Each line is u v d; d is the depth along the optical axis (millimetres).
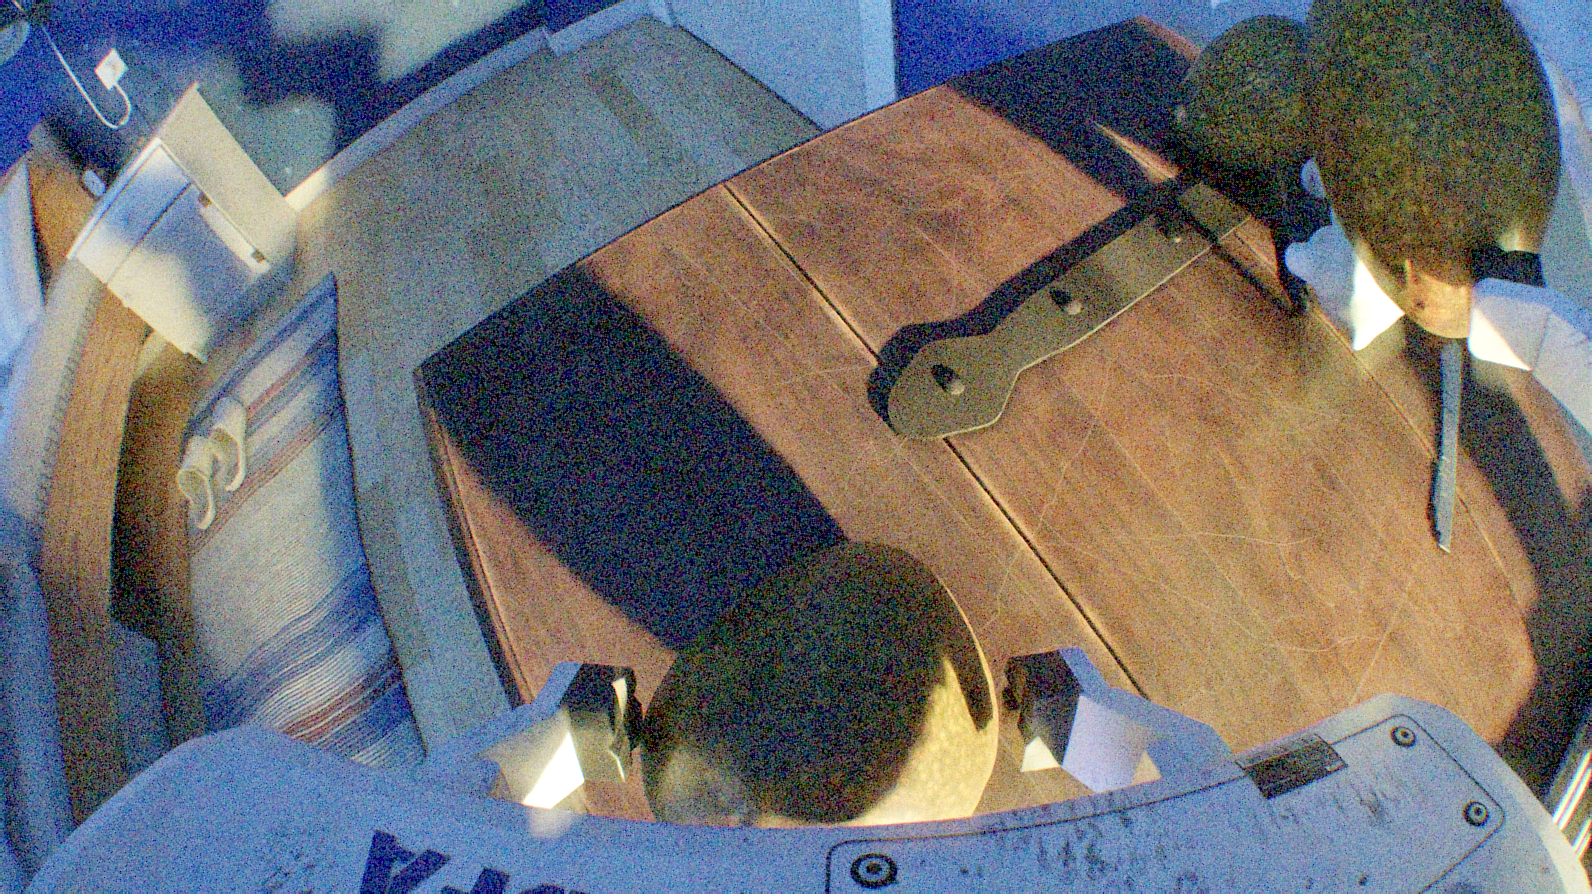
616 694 97
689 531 192
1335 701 130
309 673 672
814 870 51
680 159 1059
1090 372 200
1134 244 220
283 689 661
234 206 948
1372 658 133
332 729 628
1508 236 53
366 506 803
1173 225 223
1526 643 106
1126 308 208
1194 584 160
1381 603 140
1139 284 211
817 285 232
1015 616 166
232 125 988
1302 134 181
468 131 1274
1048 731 91
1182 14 329
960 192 247
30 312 531
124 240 710
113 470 671
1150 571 165
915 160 260
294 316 1055
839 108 928
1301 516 162
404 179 1231
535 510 202
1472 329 62
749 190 263
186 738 619
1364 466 164
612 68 1289
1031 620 165
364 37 1093
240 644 703
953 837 54
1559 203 120
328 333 998
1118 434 188
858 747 86
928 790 86
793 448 201
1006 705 104
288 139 1143
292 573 756
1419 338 182
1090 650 157
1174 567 164
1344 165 83
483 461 215
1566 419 155
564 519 199
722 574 184
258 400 960
